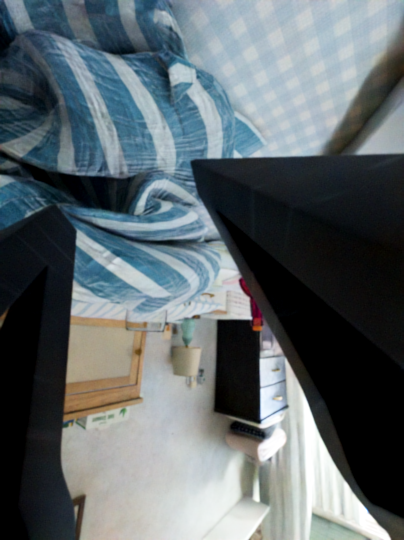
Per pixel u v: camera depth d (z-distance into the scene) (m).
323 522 2.942
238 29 0.140
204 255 0.217
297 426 2.247
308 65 0.155
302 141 0.214
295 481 2.229
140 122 0.127
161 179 0.167
